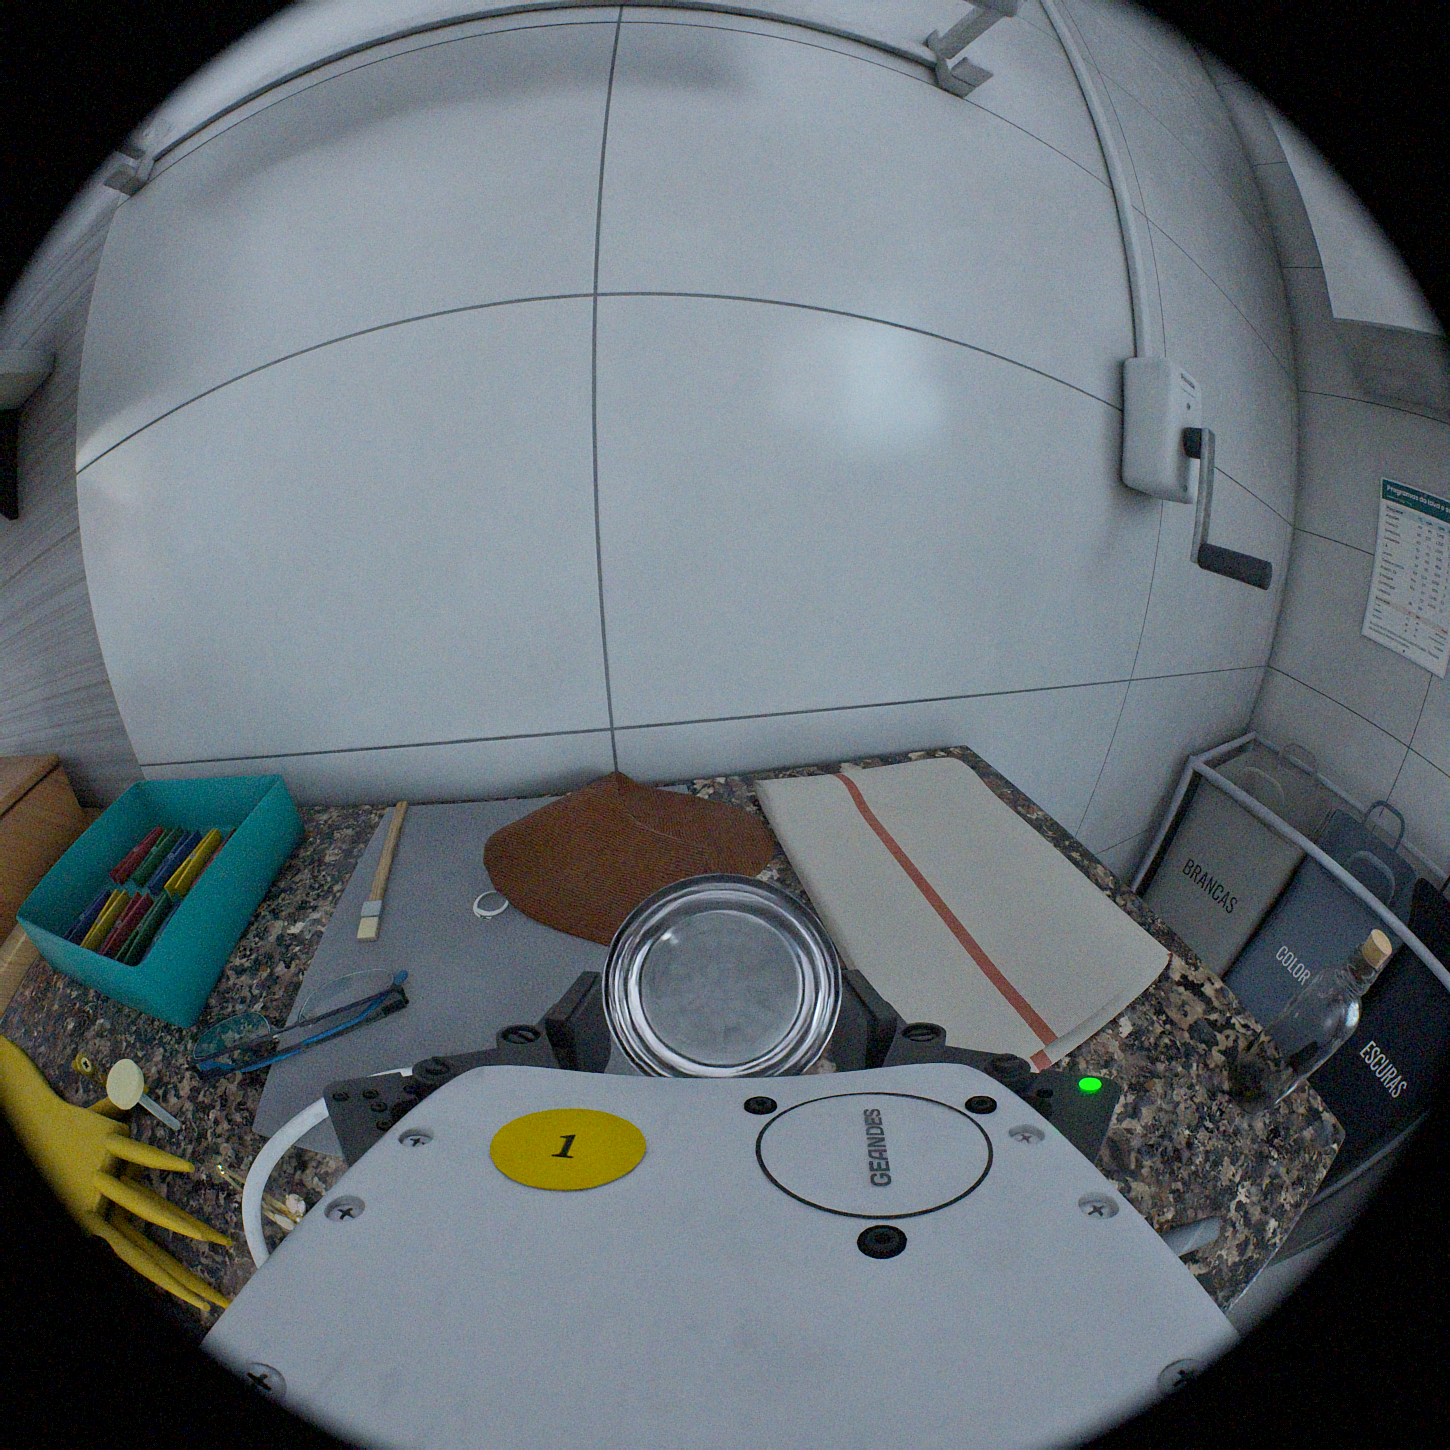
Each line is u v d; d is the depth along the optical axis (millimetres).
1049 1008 164
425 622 295
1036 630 401
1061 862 257
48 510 127
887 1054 83
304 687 288
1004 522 350
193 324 142
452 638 304
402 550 272
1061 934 205
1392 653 273
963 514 341
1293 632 514
